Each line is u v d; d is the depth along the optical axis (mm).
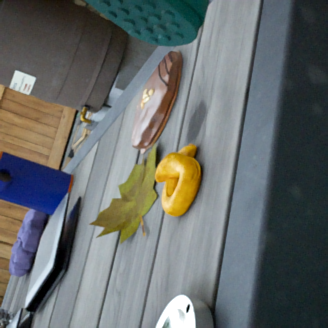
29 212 884
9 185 723
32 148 6784
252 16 333
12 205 6484
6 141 6693
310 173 257
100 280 452
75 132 7009
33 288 638
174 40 141
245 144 282
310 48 282
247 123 288
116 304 393
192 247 301
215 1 415
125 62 2914
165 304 309
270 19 306
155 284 334
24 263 827
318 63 281
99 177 598
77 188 701
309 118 267
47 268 600
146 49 2988
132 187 440
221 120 323
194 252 296
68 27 2781
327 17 293
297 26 283
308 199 252
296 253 240
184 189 316
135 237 404
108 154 594
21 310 684
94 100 2926
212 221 288
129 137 527
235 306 237
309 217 249
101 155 629
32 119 6906
